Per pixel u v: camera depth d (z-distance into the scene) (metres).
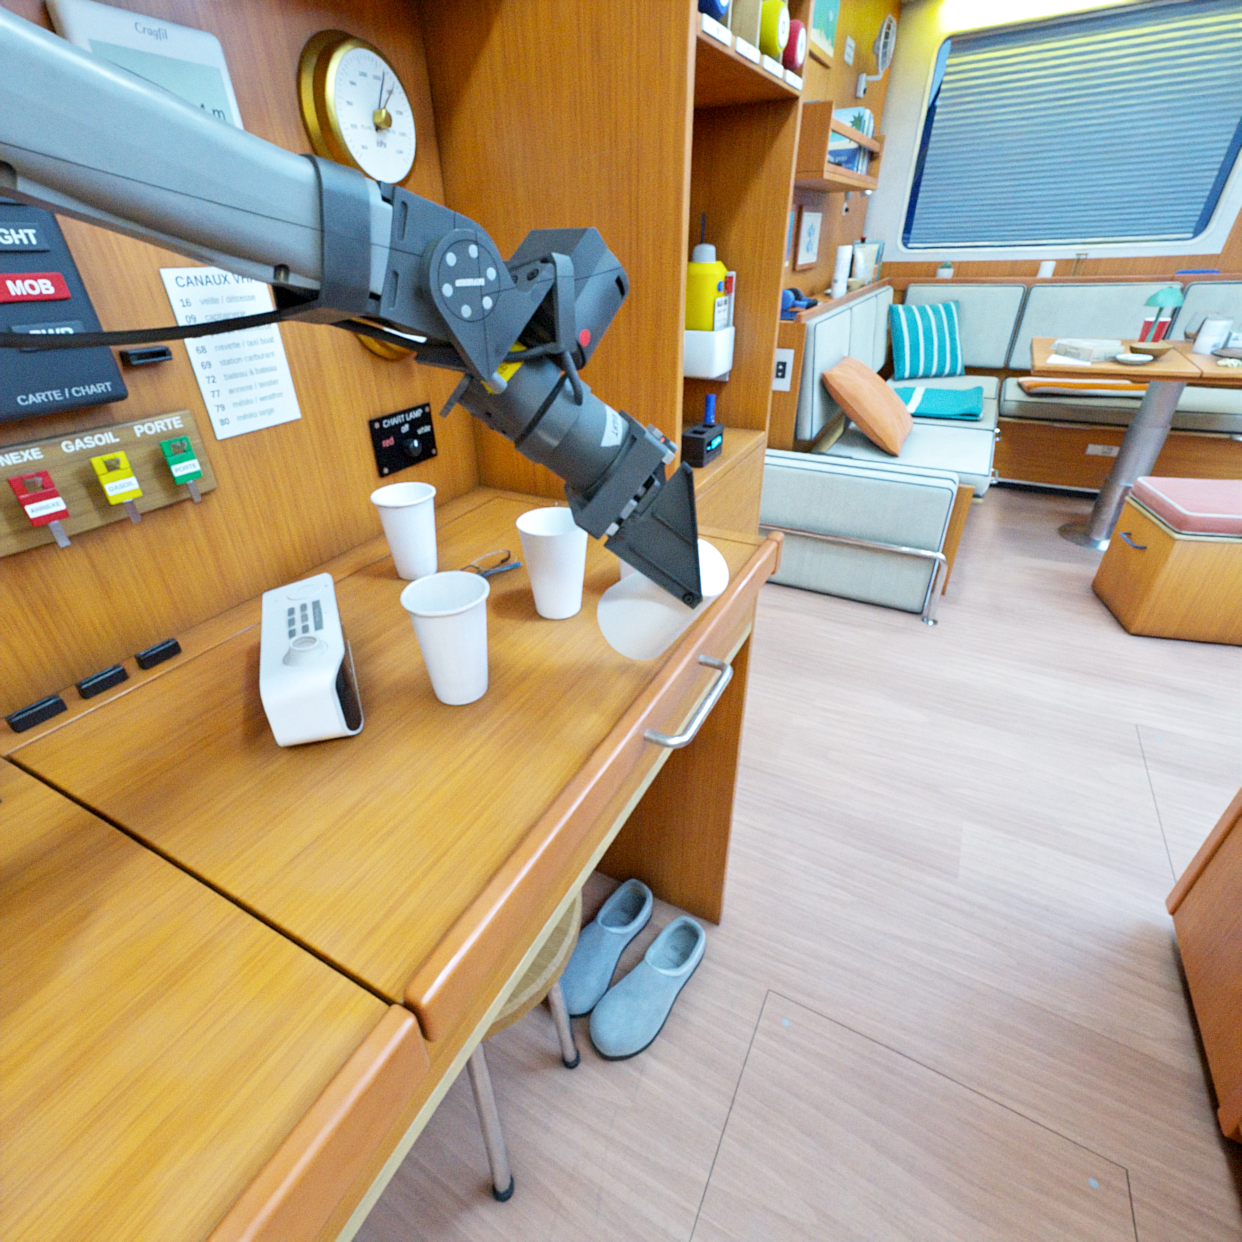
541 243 0.398
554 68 0.709
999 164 3.359
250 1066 0.316
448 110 0.786
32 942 0.376
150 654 0.609
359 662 0.613
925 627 2.146
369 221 0.289
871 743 1.670
